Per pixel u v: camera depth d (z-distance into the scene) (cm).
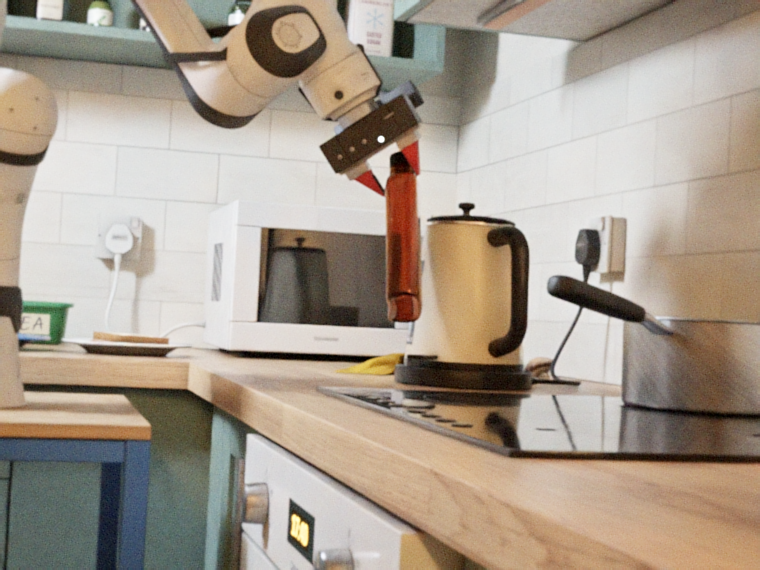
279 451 123.3
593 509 62.5
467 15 195.1
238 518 141.7
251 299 217.2
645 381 131.6
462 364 160.5
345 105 157.8
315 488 105.1
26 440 132.3
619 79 195.4
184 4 157.8
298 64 150.6
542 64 225.9
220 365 188.5
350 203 262.7
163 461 195.7
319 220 220.3
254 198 257.5
